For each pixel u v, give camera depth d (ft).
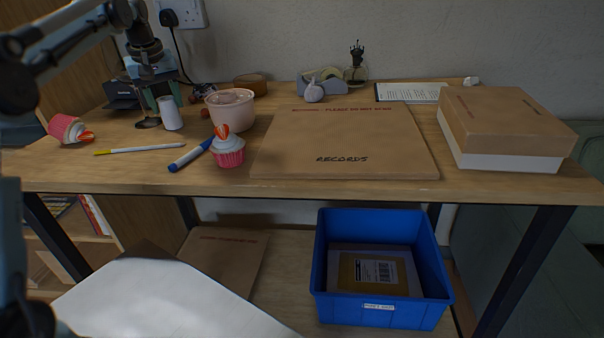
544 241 1.844
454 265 4.675
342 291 3.418
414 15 2.901
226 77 3.460
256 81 2.862
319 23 3.030
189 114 2.677
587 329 1.948
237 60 3.333
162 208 4.264
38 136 2.787
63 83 2.725
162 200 4.261
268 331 1.637
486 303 3.151
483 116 1.757
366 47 3.114
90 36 1.391
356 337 3.157
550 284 2.259
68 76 2.773
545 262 2.373
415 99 2.592
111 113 2.803
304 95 2.718
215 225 4.939
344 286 3.425
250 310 1.745
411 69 3.193
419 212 3.747
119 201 3.436
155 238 4.114
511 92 2.042
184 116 2.645
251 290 3.380
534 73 3.088
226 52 3.295
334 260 3.790
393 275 3.491
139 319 1.737
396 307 2.916
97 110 2.890
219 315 1.730
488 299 3.113
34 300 1.009
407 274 3.561
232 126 2.233
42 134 2.787
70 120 2.206
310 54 3.213
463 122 1.707
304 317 3.370
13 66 0.959
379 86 2.919
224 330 1.655
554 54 2.968
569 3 2.718
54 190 1.925
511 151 1.620
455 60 3.096
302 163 1.811
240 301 1.797
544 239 1.834
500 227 2.915
